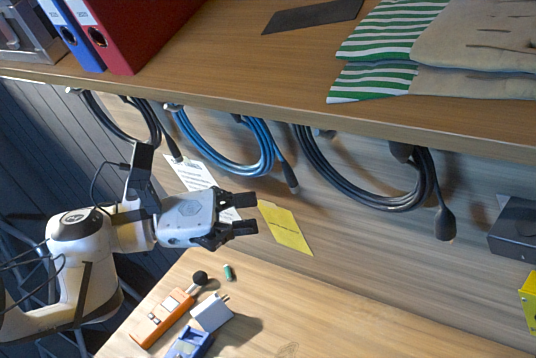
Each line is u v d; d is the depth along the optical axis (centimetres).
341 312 151.4
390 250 129.2
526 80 55.9
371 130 63.3
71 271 112.0
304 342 149.6
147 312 176.5
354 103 65.2
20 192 255.5
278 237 156.5
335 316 151.3
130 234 120.0
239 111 75.6
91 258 112.3
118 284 118.0
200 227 118.4
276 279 166.7
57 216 123.0
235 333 159.4
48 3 88.7
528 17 59.6
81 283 111.1
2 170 248.8
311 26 79.3
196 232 118.7
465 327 133.3
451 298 128.3
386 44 65.5
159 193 188.7
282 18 83.5
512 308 117.4
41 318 106.3
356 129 64.6
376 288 145.0
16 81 195.8
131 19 87.8
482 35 60.4
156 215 121.6
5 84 204.5
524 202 93.7
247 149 134.6
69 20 89.3
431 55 62.5
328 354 144.7
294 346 149.9
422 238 119.0
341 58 68.3
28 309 256.3
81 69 98.4
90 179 219.7
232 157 141.2
